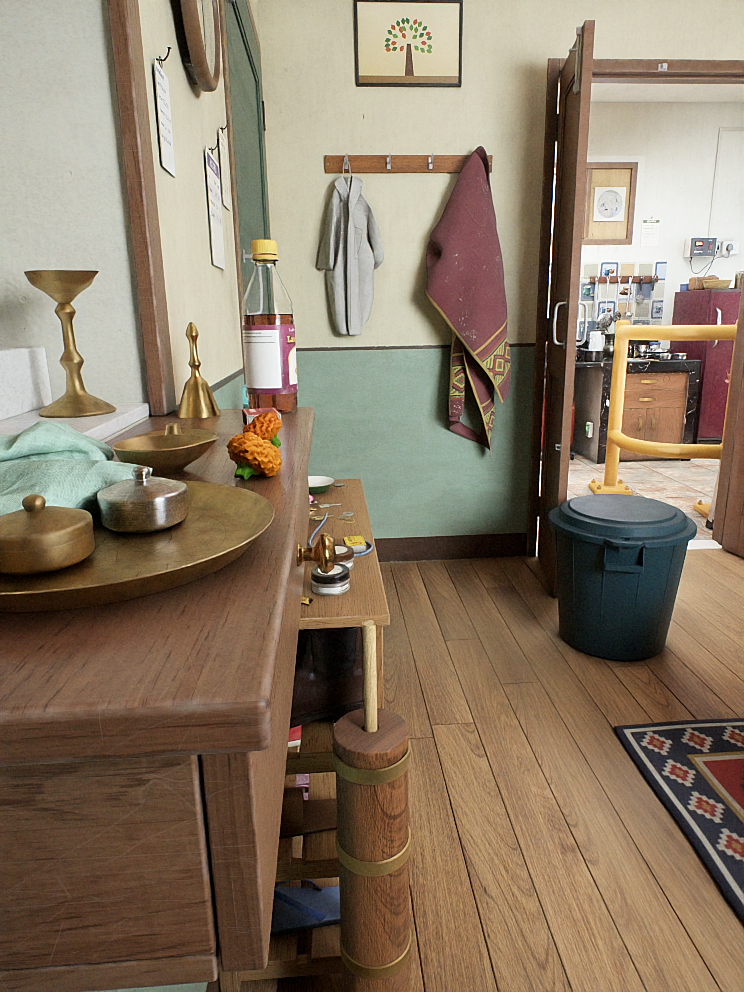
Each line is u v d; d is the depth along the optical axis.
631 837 1.434
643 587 2.057
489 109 2.618
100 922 0.244
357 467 2.947
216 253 1.304
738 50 2.629
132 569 0.296
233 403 1.492
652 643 2.146
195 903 0.245
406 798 0.894
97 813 0.233
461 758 1.699
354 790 0.859
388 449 2.937
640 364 4.850
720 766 1.640
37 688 0.206
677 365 4.872
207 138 1.275
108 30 0.702
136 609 0.261
